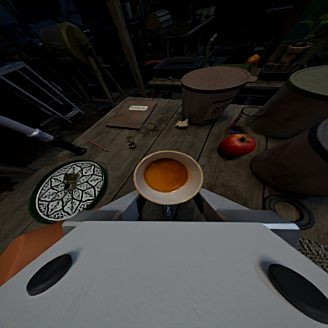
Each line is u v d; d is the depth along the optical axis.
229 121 0.289
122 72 2.825
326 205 0.162
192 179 0.097
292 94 0.168
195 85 0.203
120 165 0.257
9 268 0.067
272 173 0.163
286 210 0.165
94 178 0.236
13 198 0.246
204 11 1.951
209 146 0.252
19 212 0.224
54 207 0.211
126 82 2.394
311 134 0.115
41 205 0.217
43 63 1.408
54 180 0.248
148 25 1.583
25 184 0.264
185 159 0.095
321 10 0.620
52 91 1.699
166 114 0.345
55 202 0.217
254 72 0.715
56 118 1.727
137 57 2.877
